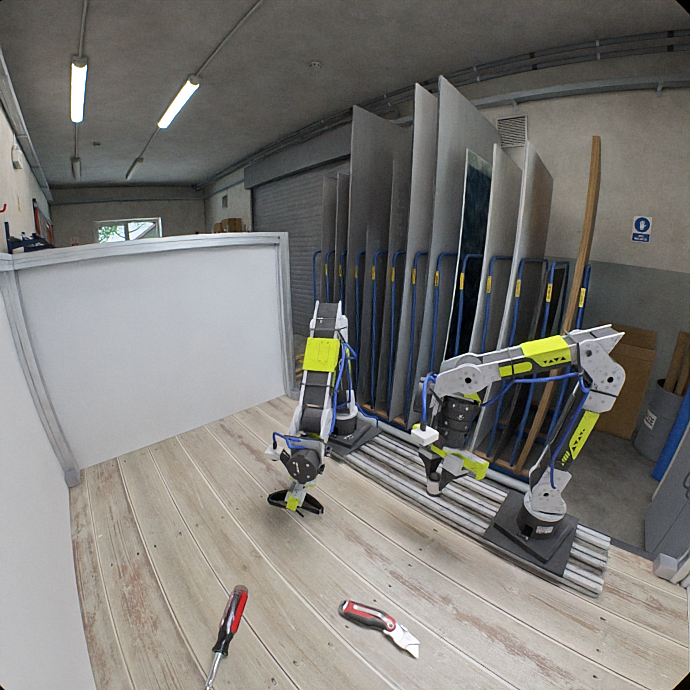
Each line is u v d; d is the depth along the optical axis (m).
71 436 0.736
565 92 1.784
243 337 1.116
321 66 2.257
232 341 1.087
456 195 1.908
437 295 1.973
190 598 0.456
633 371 1.961
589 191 1.134
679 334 1.584
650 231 1.709
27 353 0.601
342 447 0.900
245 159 4.747
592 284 2.148
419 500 0.694
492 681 0.308
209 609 0.440
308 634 0.410
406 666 0.352
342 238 2.493
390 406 2.393
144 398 0.891
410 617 0.435
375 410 2.593
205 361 1.026
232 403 1.138
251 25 1.616
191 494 0.732
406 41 1.851
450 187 1.824
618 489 1.519
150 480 0.765
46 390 0.660
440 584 0.494
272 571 0.534
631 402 1.973
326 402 0.627
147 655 0.339
